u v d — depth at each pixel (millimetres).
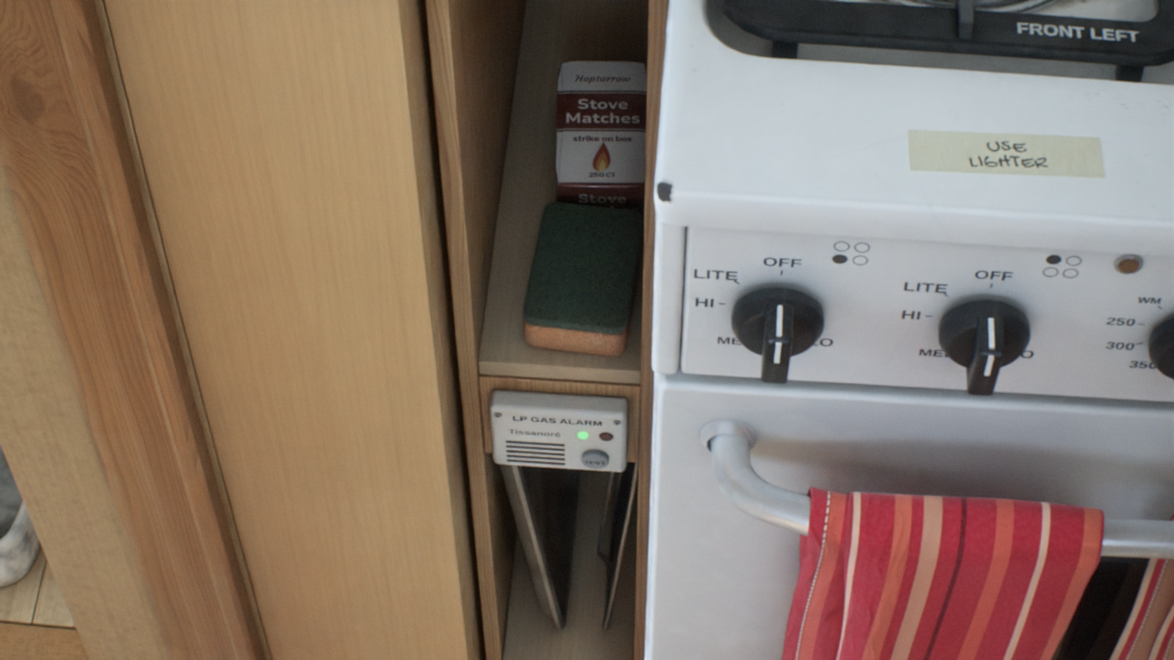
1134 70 1002
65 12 1060
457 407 1441
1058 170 959
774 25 997
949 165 961
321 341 1300
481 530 1552
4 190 1210
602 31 1562
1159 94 986
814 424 1094
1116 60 989
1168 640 1125
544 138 1503
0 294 1291
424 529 1463
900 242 975
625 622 1728
